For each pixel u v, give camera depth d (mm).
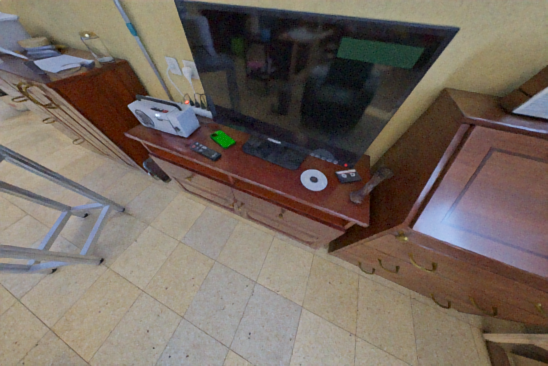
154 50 816
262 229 1183
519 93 371
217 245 1101
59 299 892
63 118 1050
